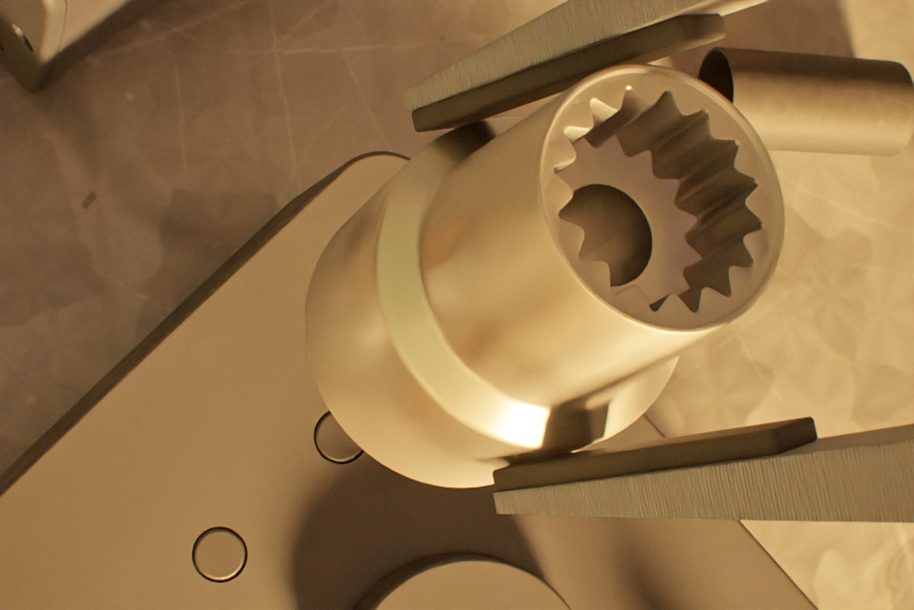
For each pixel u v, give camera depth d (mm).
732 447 141
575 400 153
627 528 291
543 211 135
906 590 369
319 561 278
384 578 280
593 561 289
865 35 374
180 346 274
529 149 138
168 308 333
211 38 338
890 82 353
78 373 328
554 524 288
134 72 334
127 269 332
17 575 266
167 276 334
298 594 277
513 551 286
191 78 337
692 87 143
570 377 147
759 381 363
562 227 136
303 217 280
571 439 157
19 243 327
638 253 152
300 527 277
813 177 369
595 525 290
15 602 265
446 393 153
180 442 273
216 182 337
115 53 334
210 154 337
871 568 367
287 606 276
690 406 359
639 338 138
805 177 368
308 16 344
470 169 149
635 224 152
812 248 368
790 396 364
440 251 150
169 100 336
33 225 328
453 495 284
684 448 145
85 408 271
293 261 280
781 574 297
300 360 279
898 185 374
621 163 151
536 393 151
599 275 136
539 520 287
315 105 343
